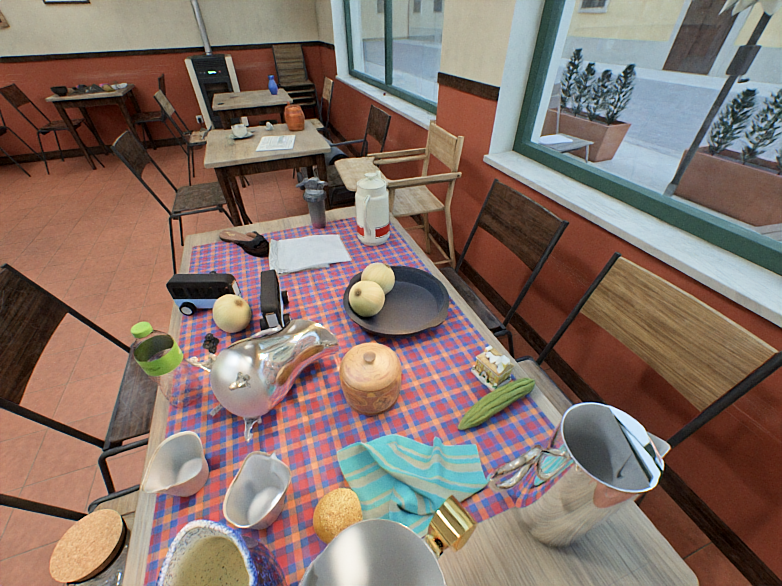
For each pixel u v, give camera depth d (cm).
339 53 390.1
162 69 413.7
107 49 387.5
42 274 235.0
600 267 125.6
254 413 59.2
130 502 80.8
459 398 67.4
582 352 143.6
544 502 43.5
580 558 47.5
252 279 99.4
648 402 120.1
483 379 69.6
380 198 101.9
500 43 146.3
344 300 85.0
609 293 90.8
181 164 404.9
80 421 148.0
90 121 411.4
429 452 59.1
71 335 188.6
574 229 132.6
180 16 391.3
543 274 154.7
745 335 67.1
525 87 156.5
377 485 55.2
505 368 66.0
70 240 270.6
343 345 78.9
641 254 110.0
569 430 45.2
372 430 62.7
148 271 234.8
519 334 181.4
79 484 127.9
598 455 45.5
